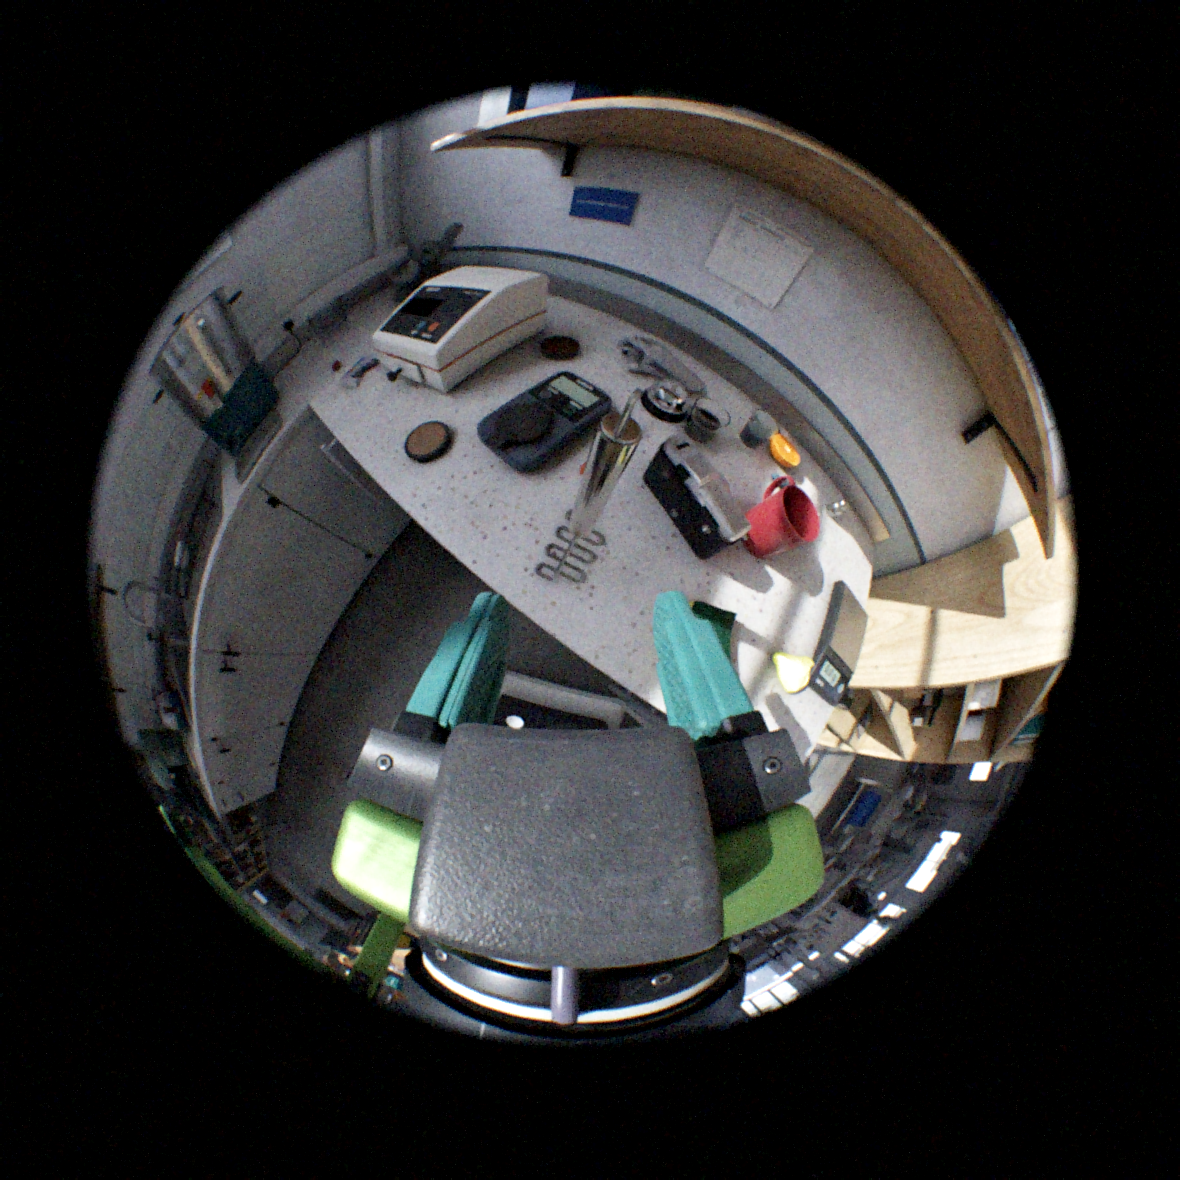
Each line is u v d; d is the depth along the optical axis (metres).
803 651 0.355
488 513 0.335
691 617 0.102
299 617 0.686
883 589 0.465
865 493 0.402
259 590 0.444
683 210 0.135
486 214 0.226
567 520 0.346
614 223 0.226
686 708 0.080
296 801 0.590
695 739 0.067
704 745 0.065
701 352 0.446
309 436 0.410
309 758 0.780
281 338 0.246
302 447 0.408
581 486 0.181
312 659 0.851
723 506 0.285
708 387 0.450
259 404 0.249
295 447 0.385
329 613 0.870
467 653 0.087
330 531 0.695
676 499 0.329
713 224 0.143
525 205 0.197
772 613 0.360
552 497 0.350
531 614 0.316
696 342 0.431
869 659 0.408
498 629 0.116
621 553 0.346
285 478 0.404
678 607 0.108
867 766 1.206
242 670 0.386
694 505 0.306
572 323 0.450
